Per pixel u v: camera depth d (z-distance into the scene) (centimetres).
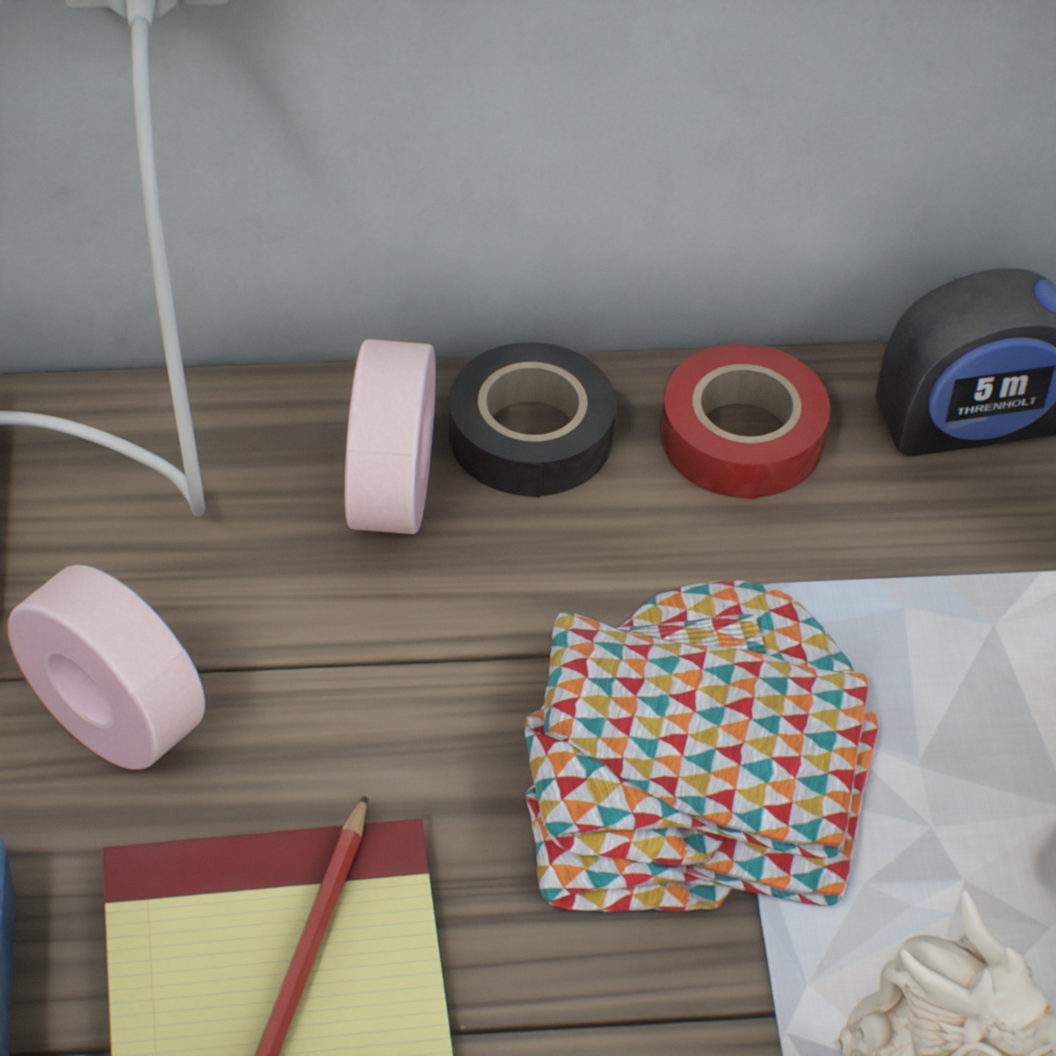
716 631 94.4
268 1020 83.1
